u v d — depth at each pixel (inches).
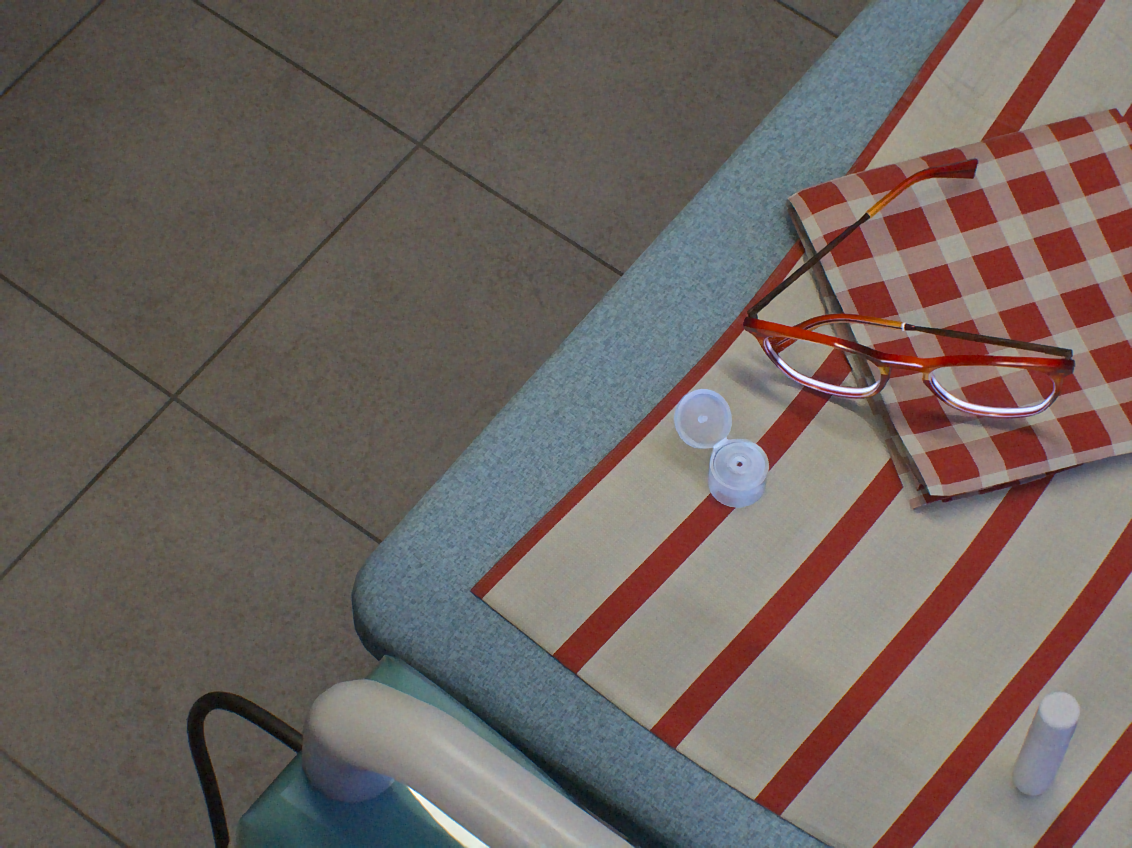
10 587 85.13
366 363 89.35
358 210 92.17
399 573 46.89
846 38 52.68
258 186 92.52
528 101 94.51
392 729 40.25
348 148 93.36
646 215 92.41
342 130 93.71
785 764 45.36
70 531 86.12
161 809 81.78
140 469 87.25
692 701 45.85
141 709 83.31
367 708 40.69
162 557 85.79
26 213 91.75
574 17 96.30
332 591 85.41
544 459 48.03
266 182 92.61
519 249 91.61
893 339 48.81
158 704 83.40
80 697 83.43
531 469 47.93
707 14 96.54
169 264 90.95
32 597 84.99
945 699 46.02
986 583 47.09
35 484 86.88
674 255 50.12
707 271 49.98
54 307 90.03
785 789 45.14
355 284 90.78
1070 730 43.12
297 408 88.48
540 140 93.75
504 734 45.86
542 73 95.10
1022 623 46.74
